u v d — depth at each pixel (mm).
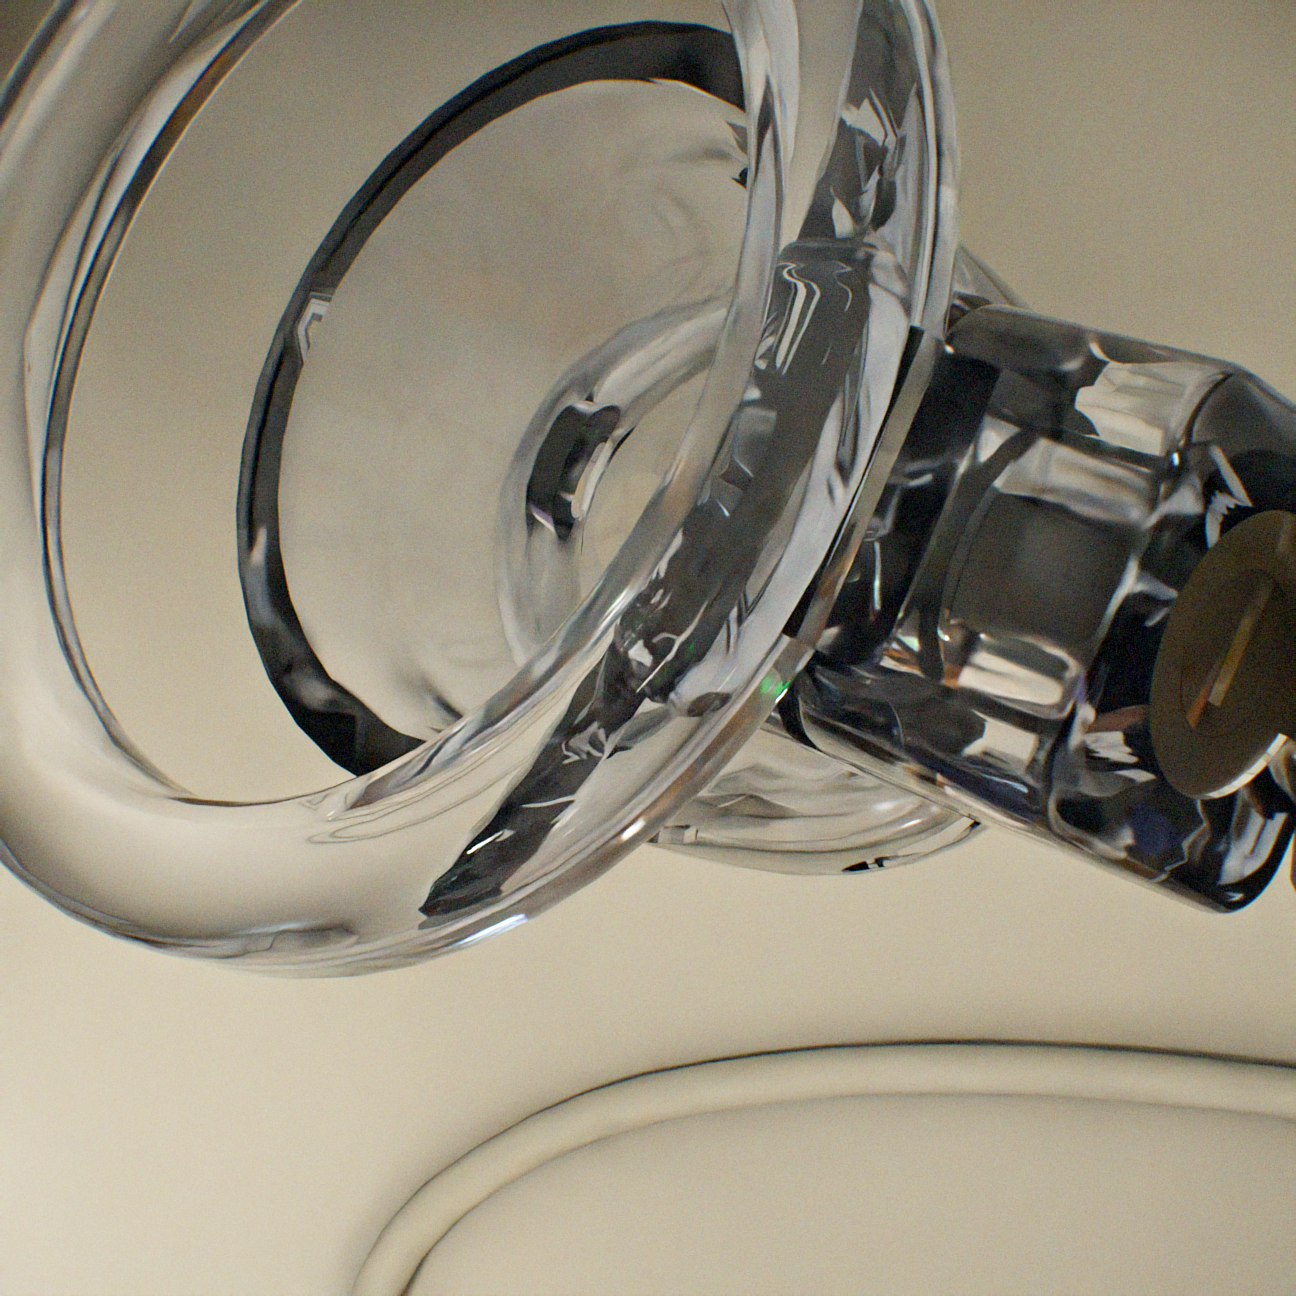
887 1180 324
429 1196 320
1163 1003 325
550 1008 326
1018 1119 324
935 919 326
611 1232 324
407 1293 324
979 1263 324
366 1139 325
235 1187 325
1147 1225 324
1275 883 326
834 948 326
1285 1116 321
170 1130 326
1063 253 330
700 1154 325
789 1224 324
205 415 330
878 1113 325
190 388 330
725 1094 320
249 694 328
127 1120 326
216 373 331
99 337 331
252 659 329
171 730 328
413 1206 320
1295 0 331
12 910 327
